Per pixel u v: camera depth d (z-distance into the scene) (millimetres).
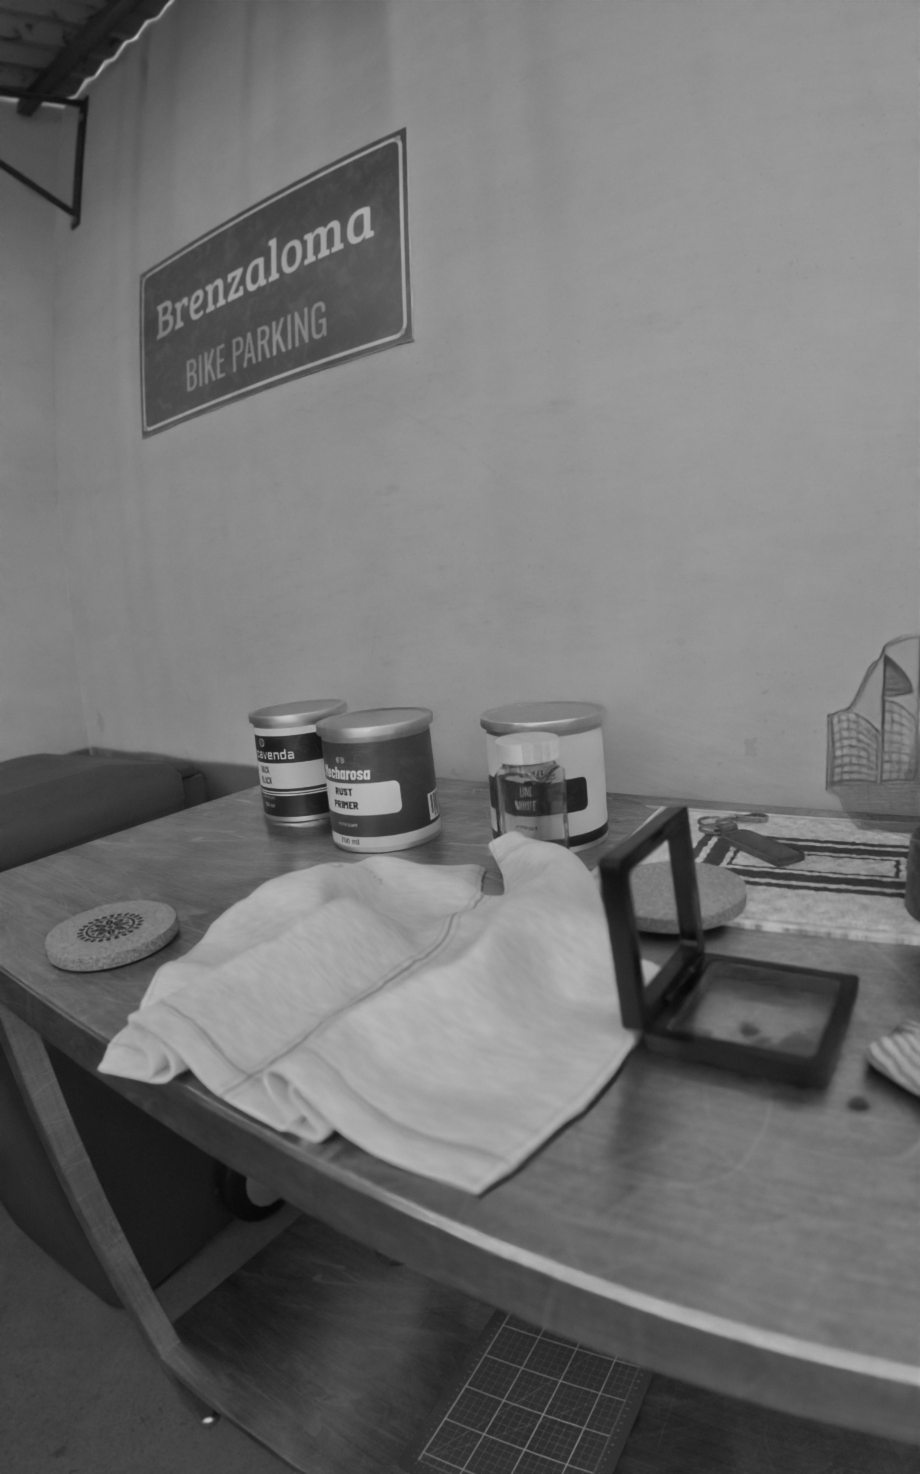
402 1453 606
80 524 1242
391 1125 290
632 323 673
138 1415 758
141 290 1022
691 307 641
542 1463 594
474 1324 790
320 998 392
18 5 714
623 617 756
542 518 774
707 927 454
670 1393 673
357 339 832
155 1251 992
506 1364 727
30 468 1206
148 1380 821
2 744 1216
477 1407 668
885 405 581
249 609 1036
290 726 736
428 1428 639
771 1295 198
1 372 1116
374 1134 283
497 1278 237
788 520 651
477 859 621
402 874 535
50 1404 743
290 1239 930
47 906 547
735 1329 189
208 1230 1102
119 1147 945
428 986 338
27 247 1097
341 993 399
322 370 874
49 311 1173
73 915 529
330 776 652
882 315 560
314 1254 904
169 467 1069
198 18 845
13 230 1061
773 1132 276
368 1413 658
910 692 410
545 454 754
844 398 597
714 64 553
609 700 786
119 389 1103
